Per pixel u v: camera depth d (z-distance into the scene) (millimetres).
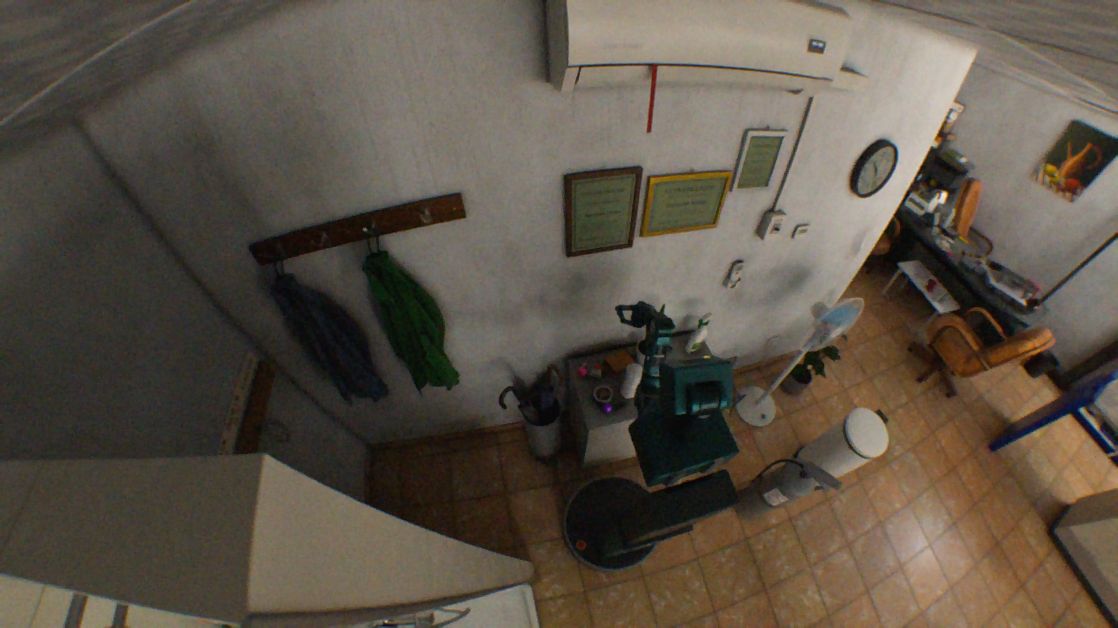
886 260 3123
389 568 267
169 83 556
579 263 1333
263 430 1248
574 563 1729
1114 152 1051
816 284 1783
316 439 1643
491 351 1646
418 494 2045
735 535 1712
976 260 2062
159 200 760
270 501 158
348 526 229
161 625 421
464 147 922
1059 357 1733
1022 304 1598
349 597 193
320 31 609
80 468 147
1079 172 1349
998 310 1857
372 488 2071
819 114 965
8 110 169
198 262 960
